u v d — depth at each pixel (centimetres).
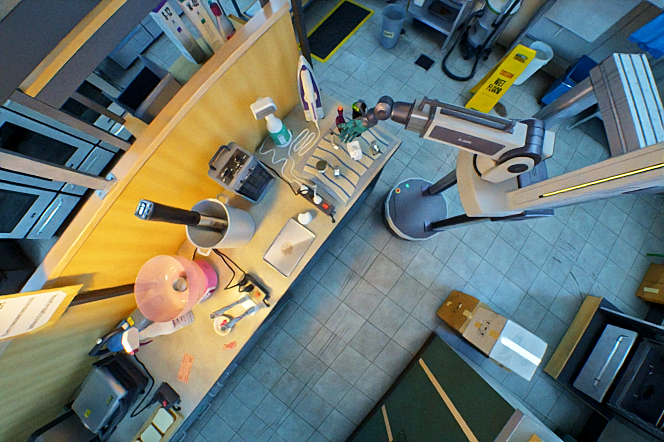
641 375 106.5
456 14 174.2
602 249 155.8
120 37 34.2
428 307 158.0
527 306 153.4
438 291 159.2
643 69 35.8
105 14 30.9
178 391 73.4
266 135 85.8
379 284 162.4
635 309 147.5
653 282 146.2
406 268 163.0
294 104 87.1
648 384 105.4
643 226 156.3
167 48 208.6
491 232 163.2
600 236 157.4
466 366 104.1
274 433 149.5
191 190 69.3
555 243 158.9
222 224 75.2
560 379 133.6
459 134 50.3
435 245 164.2
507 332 96.1
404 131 178.8
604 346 125.4
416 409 111.9
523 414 65.0
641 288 147.9
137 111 49.2
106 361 68.5
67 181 38.6
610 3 104.2
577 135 170.9
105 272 57.5
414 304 158.9
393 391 141.0
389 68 189.1
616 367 113.8
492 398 80.9
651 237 154.6
